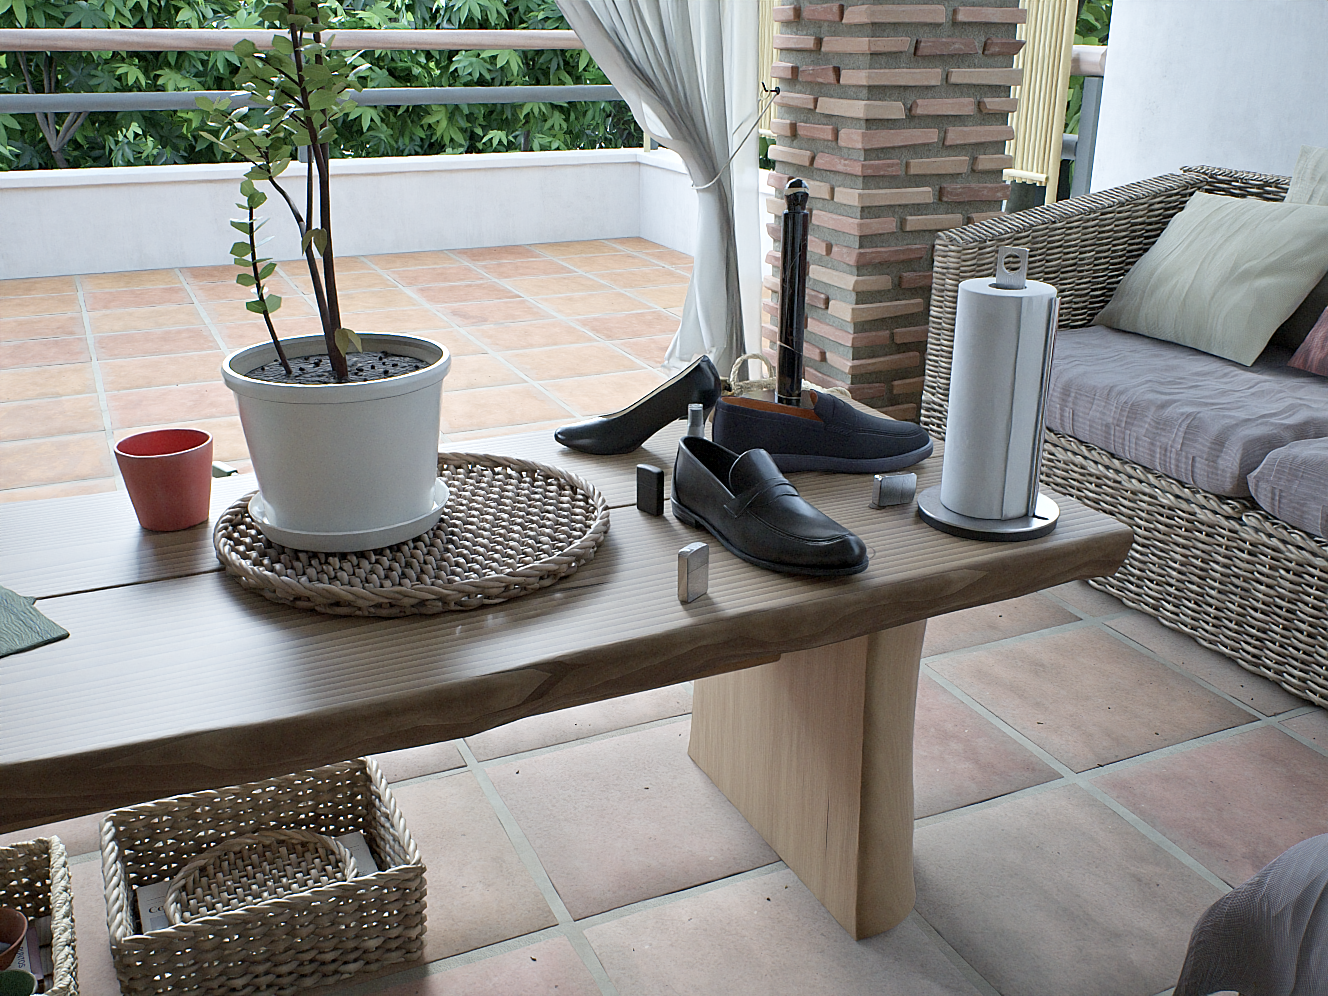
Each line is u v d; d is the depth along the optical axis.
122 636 1.226
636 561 1.403
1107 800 1.935
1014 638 2.437
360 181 6.107
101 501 1.560
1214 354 2.655
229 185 5.865
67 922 1.453
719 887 1.735
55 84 6.300
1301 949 1.091
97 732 1.062
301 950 1.527
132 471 1.430
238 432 3.588
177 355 4.386
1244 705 2.206
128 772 1.054
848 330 3.122
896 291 3.117
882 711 1.549
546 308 5.135
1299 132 3.147
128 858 1.665
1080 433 2.568
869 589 1.348
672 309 5.128
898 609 1.382
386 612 1.257
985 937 1.643
